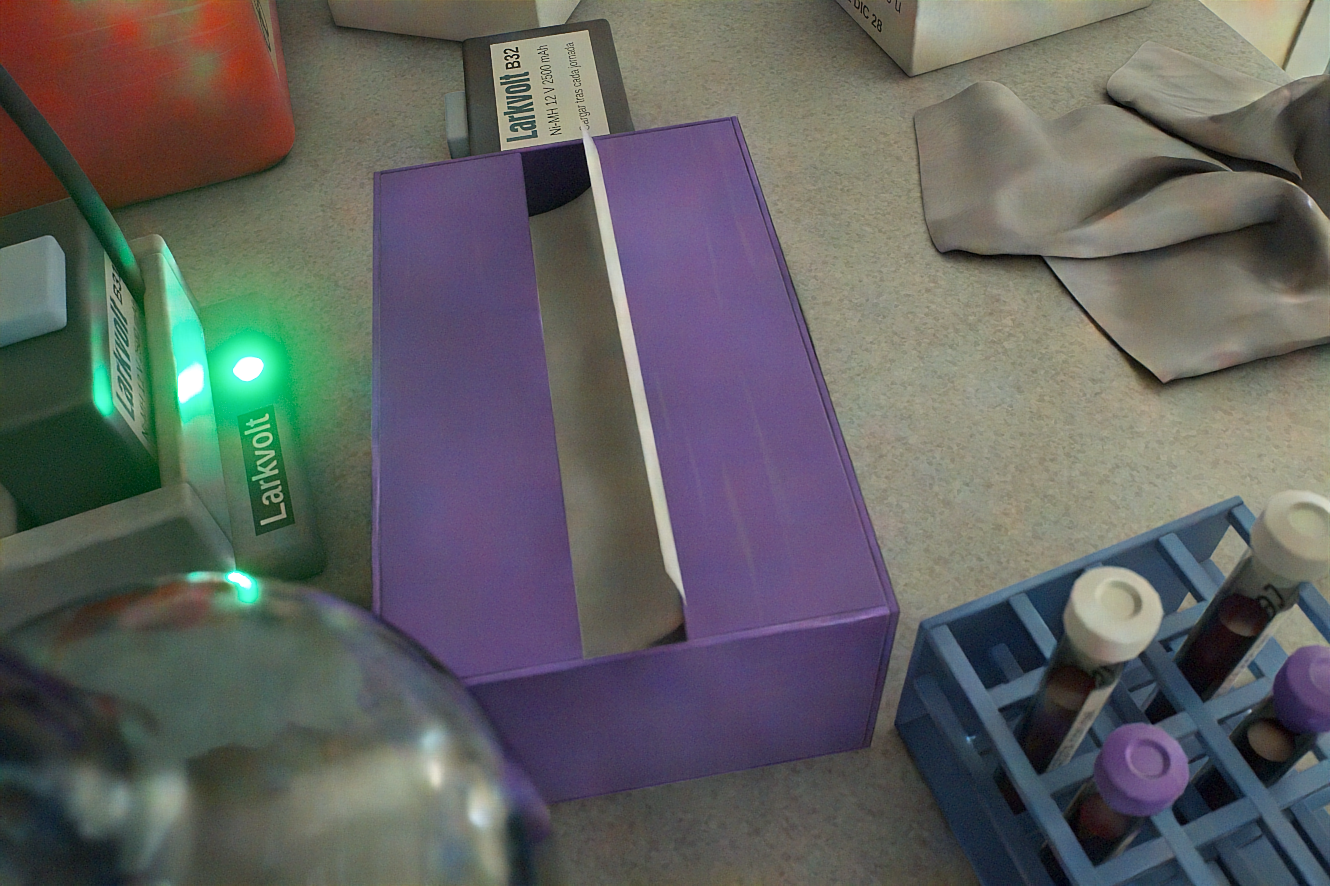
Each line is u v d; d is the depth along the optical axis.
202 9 0.395
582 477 0.283
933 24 0.451
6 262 0.296
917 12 0.444
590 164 0.309
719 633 0.233
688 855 0.279
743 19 0.504
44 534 0.292
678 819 0.285
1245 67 0.460
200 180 0.449
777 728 0.273
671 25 0.505
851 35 0.491
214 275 0.423
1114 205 0.407
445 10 0.494
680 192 0.319
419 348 0.289
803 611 0.235
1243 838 0.241
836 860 0.276
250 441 0.350
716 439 0.264
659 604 0.252
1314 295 0.356
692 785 0.290
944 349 0.376
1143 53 0.468
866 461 0.350
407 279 0.305
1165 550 0.258
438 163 0.335
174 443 0.308
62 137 0.416
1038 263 0.397
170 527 0.296
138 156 0.432
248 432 0.353
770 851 0.279
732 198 0.316
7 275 0.293
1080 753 0.284
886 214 0.418
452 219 0.319
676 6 0.514
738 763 0.287
